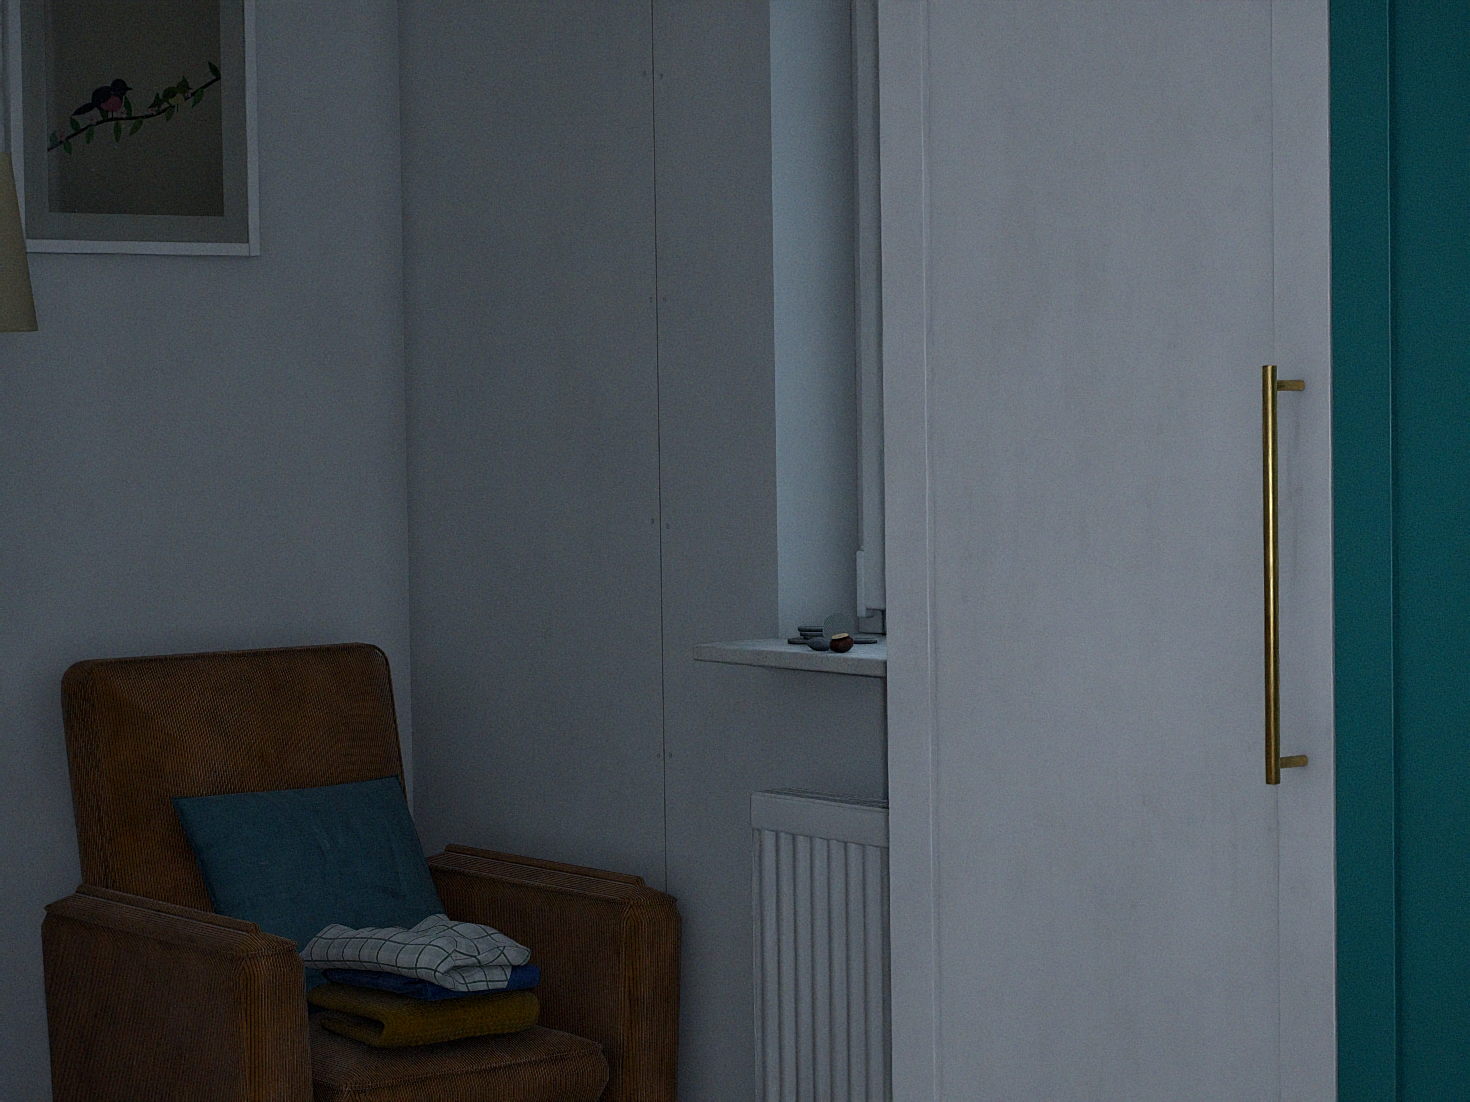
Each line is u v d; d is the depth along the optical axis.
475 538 4.825
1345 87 2.633
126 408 4.684
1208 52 2.759
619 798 4.568
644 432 4.490
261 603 4.822
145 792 4.532
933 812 3.062
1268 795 2.738
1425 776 2.605
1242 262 2.738
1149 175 2.818
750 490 4.312
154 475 4.713
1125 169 2.841
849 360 4.337
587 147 4.569
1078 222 2.889
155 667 4.596
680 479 4.430
